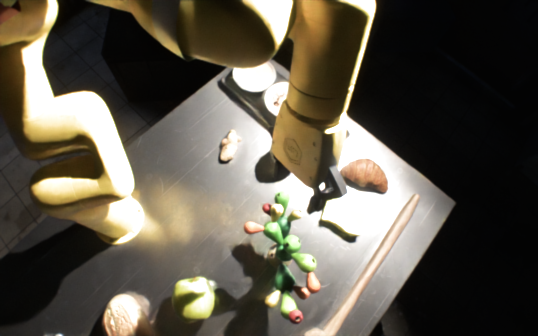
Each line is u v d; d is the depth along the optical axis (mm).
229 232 787
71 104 446
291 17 291
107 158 484
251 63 279
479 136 1960
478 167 1869
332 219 795
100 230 659
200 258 757
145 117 1803
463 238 1684
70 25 2032
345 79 321
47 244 732
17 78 401
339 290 755
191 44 276
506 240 1700
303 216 819
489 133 1977
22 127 427
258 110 931
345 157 896
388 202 854
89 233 754
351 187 862
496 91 2126
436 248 1650
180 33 269
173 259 750
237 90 952
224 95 942
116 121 1778
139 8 274
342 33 282
